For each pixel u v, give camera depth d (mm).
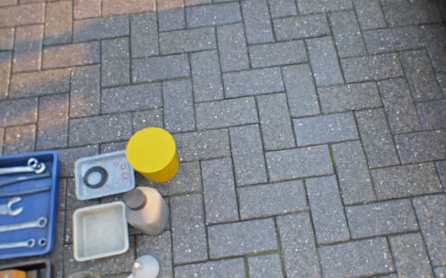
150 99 1254
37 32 1359
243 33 1346
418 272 1045
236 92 1259
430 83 1263
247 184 1146
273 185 1140
